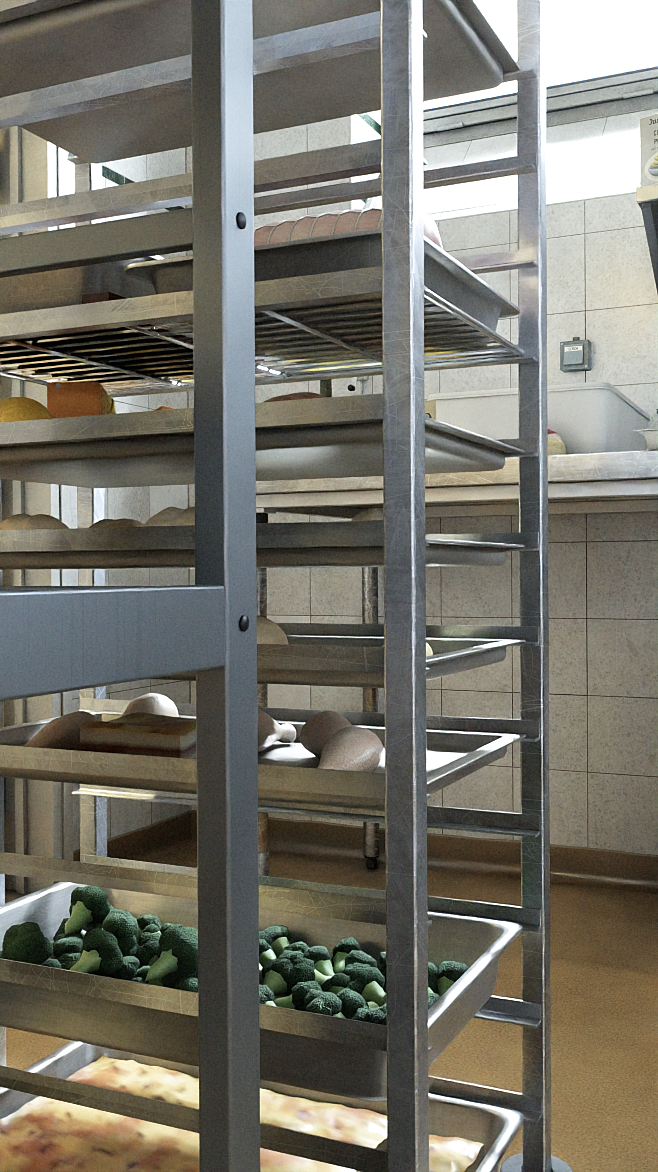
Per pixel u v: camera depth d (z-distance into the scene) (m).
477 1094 1.182
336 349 1.124
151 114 1.198
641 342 2.916
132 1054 1.337
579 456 2.205
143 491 3.272
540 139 1.148
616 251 2.940
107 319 0.961
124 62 1.076
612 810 2.957
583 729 2.987
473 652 0.996
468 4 1.006
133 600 0.627
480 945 1.155
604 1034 2.015
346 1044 0.898
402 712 0.826
